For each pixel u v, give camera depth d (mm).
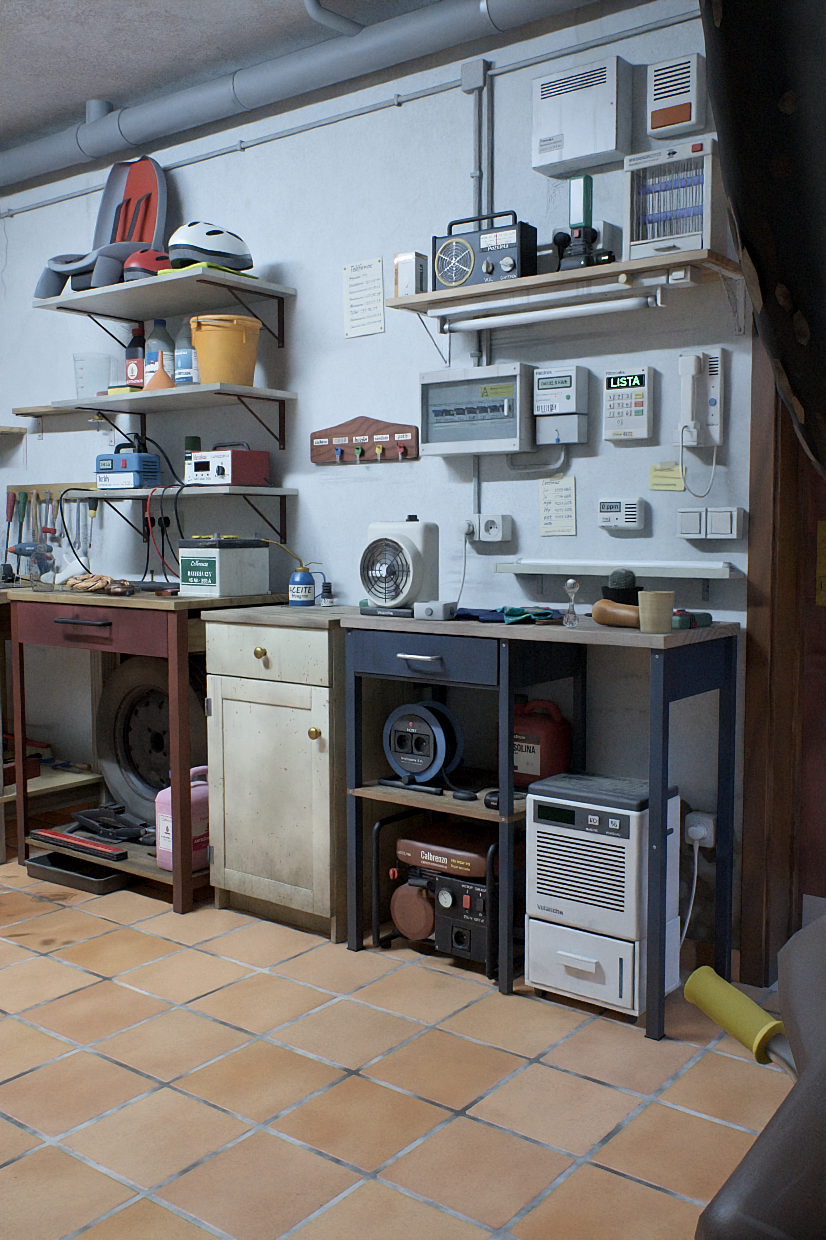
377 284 3251
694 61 2596
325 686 2932
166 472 3856
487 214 2841
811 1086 382
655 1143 2007
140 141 3704
